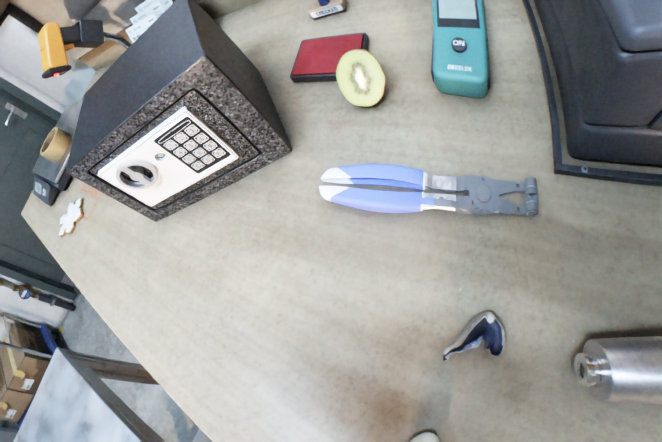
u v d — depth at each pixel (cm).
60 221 76.4
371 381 14.1
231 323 28.1
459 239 12.1
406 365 12.2
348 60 22.8
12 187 204.0
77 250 63.8
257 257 29.3
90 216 66.0
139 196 41.2
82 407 47.0
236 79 27.2
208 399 25.3
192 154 33.5
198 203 40.8
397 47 21.5
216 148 32.1
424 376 10.4
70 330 207.5
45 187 89.6
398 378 12.2
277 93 36.1
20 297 197.7
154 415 117.0
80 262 60.4
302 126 30.8
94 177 40.1
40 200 100.7
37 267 217.7
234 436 20.8
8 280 202.3
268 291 26.3
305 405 17.6
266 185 32.3
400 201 17.3
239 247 31.9
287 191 29.5
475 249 10.4
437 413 7.8
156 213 44.6
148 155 34.7
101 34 66.2
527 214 6.3
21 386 169.1
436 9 15.0
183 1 33.2
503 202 8.6
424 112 17.6
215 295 31.5
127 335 39.9
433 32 15.8
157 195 40.4
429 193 15.3
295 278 24.5
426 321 12.4
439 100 16.2
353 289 19.2
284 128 33.1
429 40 17.6
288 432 17.2
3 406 165.7
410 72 19.7
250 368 23.7
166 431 107.2
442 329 10.8
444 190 14.2
